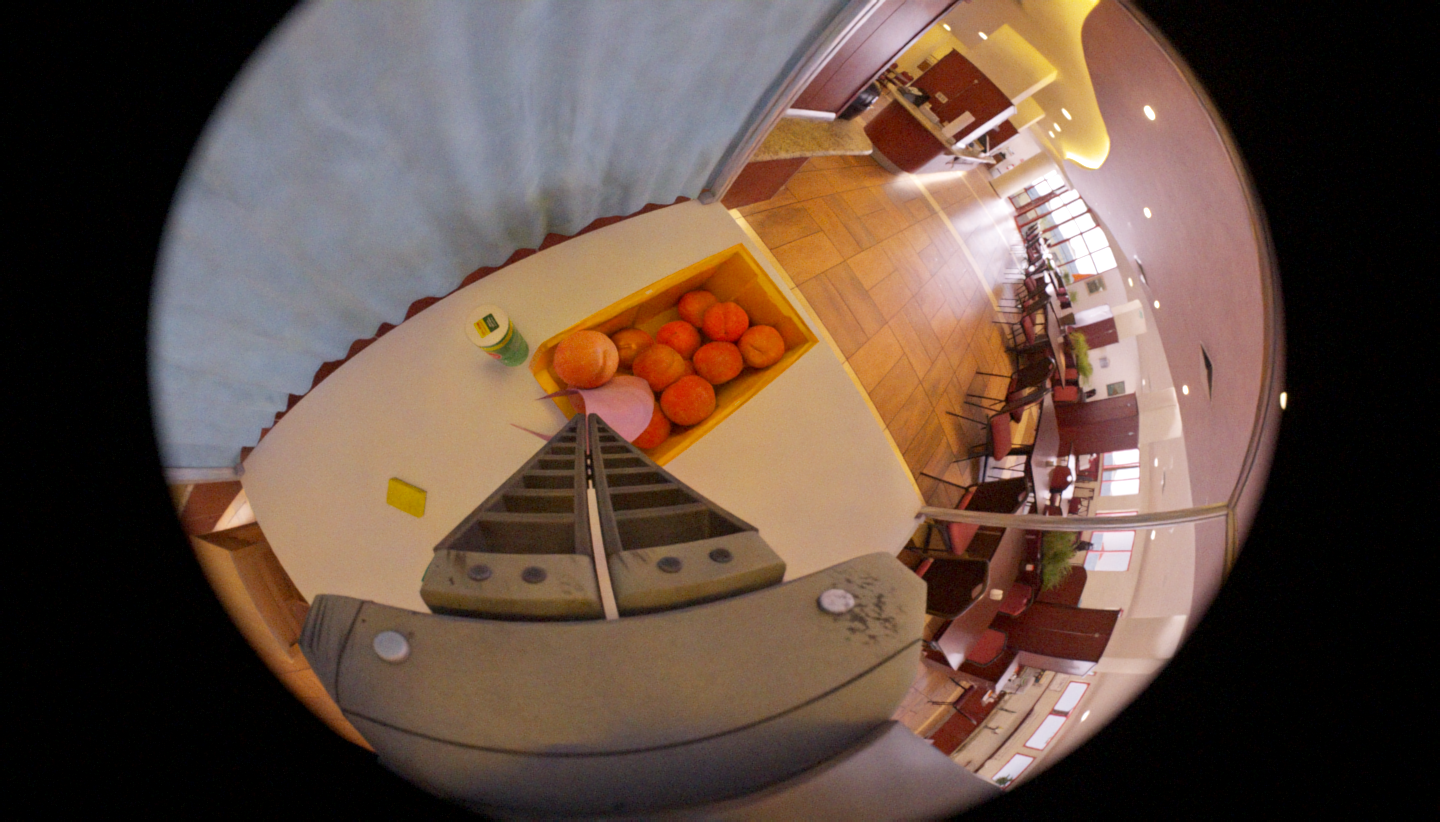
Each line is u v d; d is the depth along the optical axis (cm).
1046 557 125.6
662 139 48.1
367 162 15.7
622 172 52.3
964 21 174.8
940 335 253.1
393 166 19.5
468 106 20.3
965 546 142.3
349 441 32.7
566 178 44.0
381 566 27.5
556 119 31.4
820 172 247.4
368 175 17.1
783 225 205.8
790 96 43.6
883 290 231.2
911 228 287.4
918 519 76.8
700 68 34.0
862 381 196.3
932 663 145.8
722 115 49.1
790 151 92.2
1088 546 276.7
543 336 54.7
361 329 35.6
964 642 92.2
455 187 29.7
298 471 23.1
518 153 32.2
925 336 241.0
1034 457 159.2
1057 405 333.5
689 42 26.8
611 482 8.8
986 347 298.3
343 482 29.4
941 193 382.3
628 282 63.9
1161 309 126.8
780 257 196.0
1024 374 210.6
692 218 74.2
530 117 28.2
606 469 9.0
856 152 114.8
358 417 35.0
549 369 45.0
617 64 26.6
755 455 64.6
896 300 235.3
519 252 95.3
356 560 24.6
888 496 76.2
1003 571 118.2
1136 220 118.6
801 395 72.8
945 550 147.9
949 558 114.8
